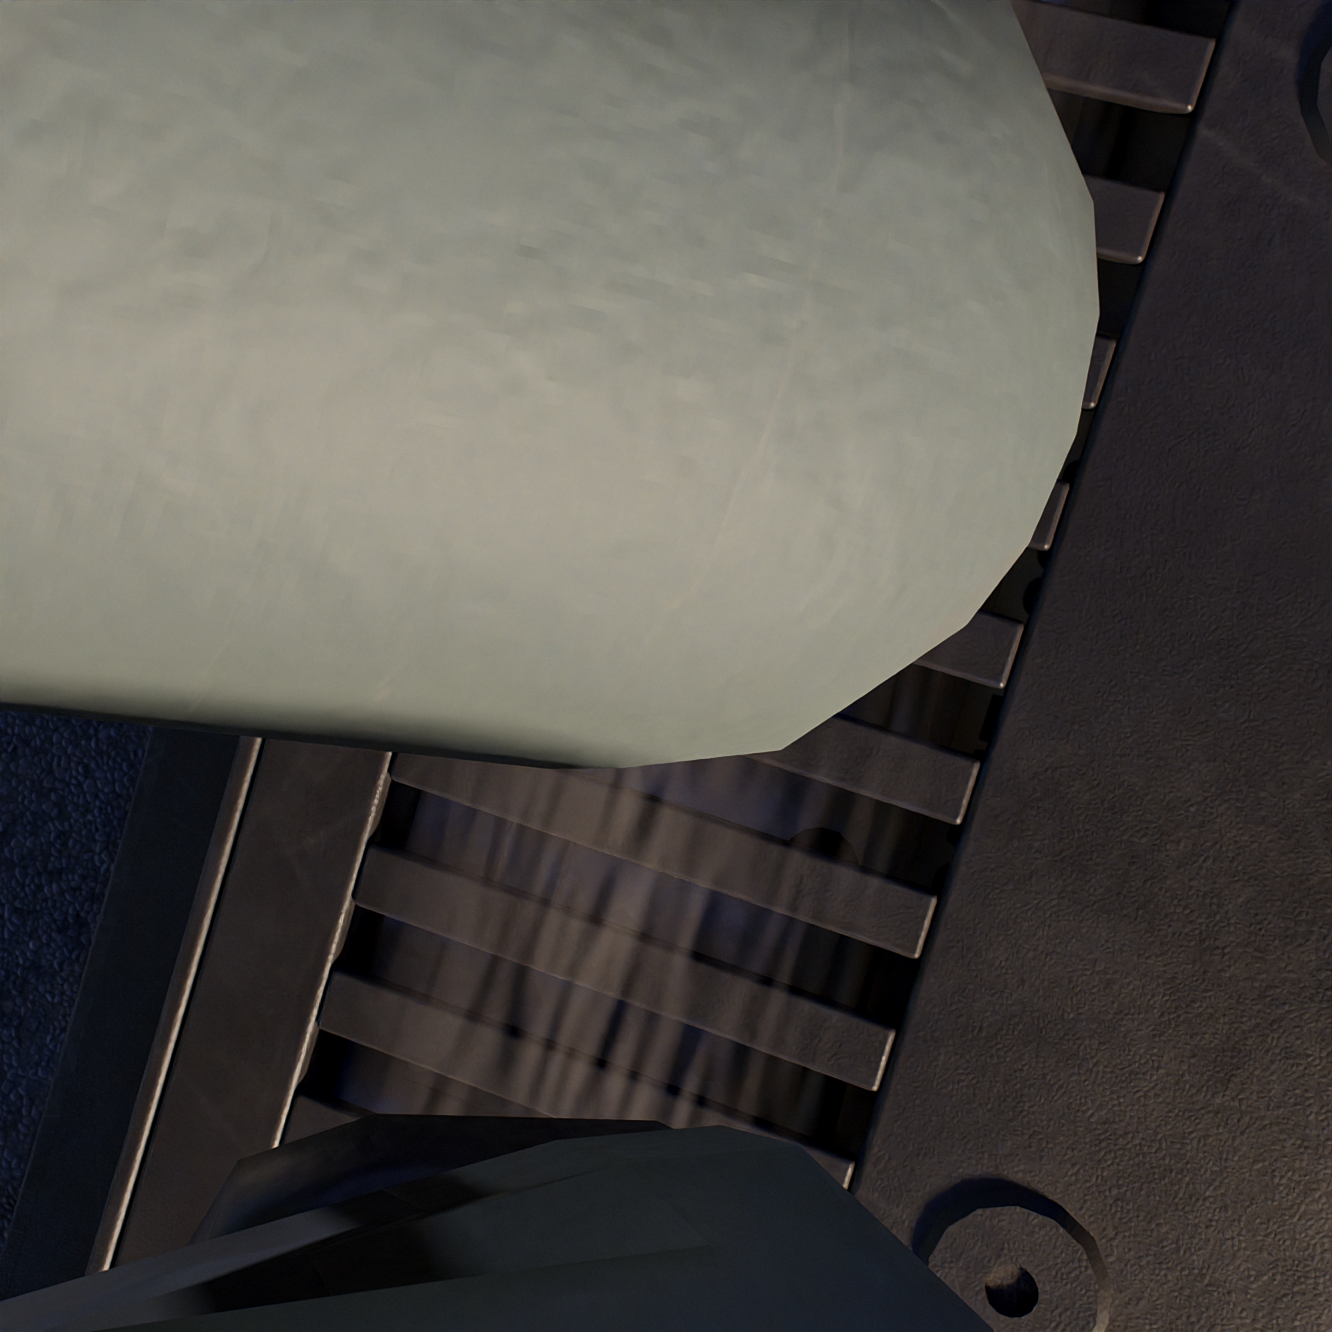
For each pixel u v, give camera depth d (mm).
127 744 234
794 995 149
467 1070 155
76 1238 215
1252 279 139
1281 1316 140
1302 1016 139
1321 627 138
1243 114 139
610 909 201
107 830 235
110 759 235
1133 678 141
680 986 151
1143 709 141
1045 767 143
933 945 146
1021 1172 145
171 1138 162
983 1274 144
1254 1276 141
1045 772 143
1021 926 144
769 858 149
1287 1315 140
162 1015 162
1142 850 142
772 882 149
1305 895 139
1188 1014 141
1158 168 186
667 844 151
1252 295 139
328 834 158
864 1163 148
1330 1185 139
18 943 238
